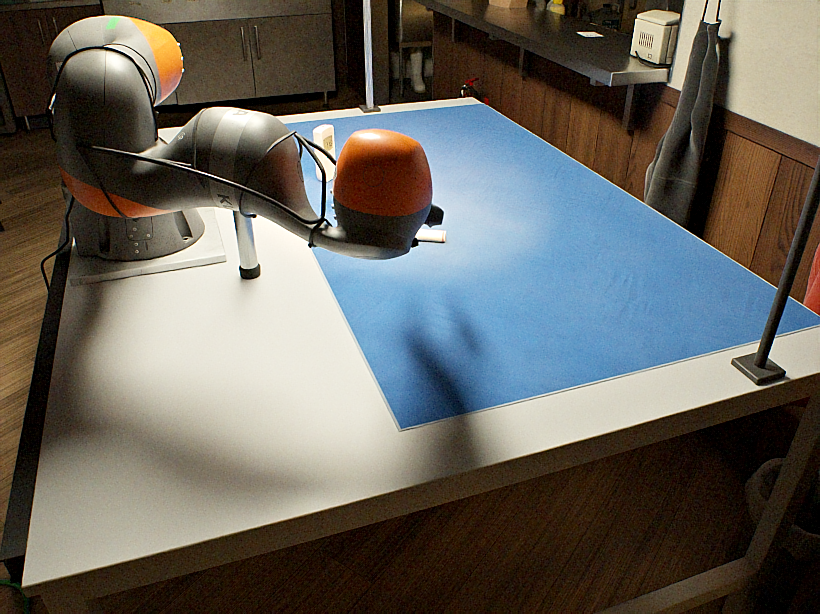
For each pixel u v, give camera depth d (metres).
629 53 2.110
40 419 0.978
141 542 0.792
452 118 2.226
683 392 1.031
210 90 4.735
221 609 1.573
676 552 1.711
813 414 1.199
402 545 1.733
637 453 2.015
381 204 0.832
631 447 1.011
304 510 0.836
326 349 1.125
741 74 1.695
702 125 1.737
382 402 1.011
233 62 4.691
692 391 1.033
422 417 0.981
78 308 1.231
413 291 1.283
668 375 1.067
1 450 2.010
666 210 1.885
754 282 1.316
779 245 1.680
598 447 0.982
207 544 0.799
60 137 0.878
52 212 3.492
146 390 1.032
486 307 1.235
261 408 0.998
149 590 1.613
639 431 0.981
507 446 0.933
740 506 1.838
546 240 1.467
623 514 1.818
